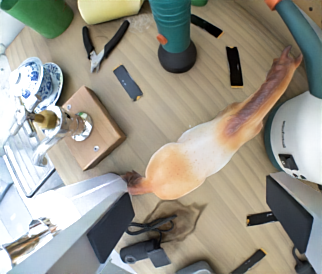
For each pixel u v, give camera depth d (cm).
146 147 27.0
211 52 26.0
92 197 16.2
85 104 25.3
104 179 22.0
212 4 26.1
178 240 25.9
